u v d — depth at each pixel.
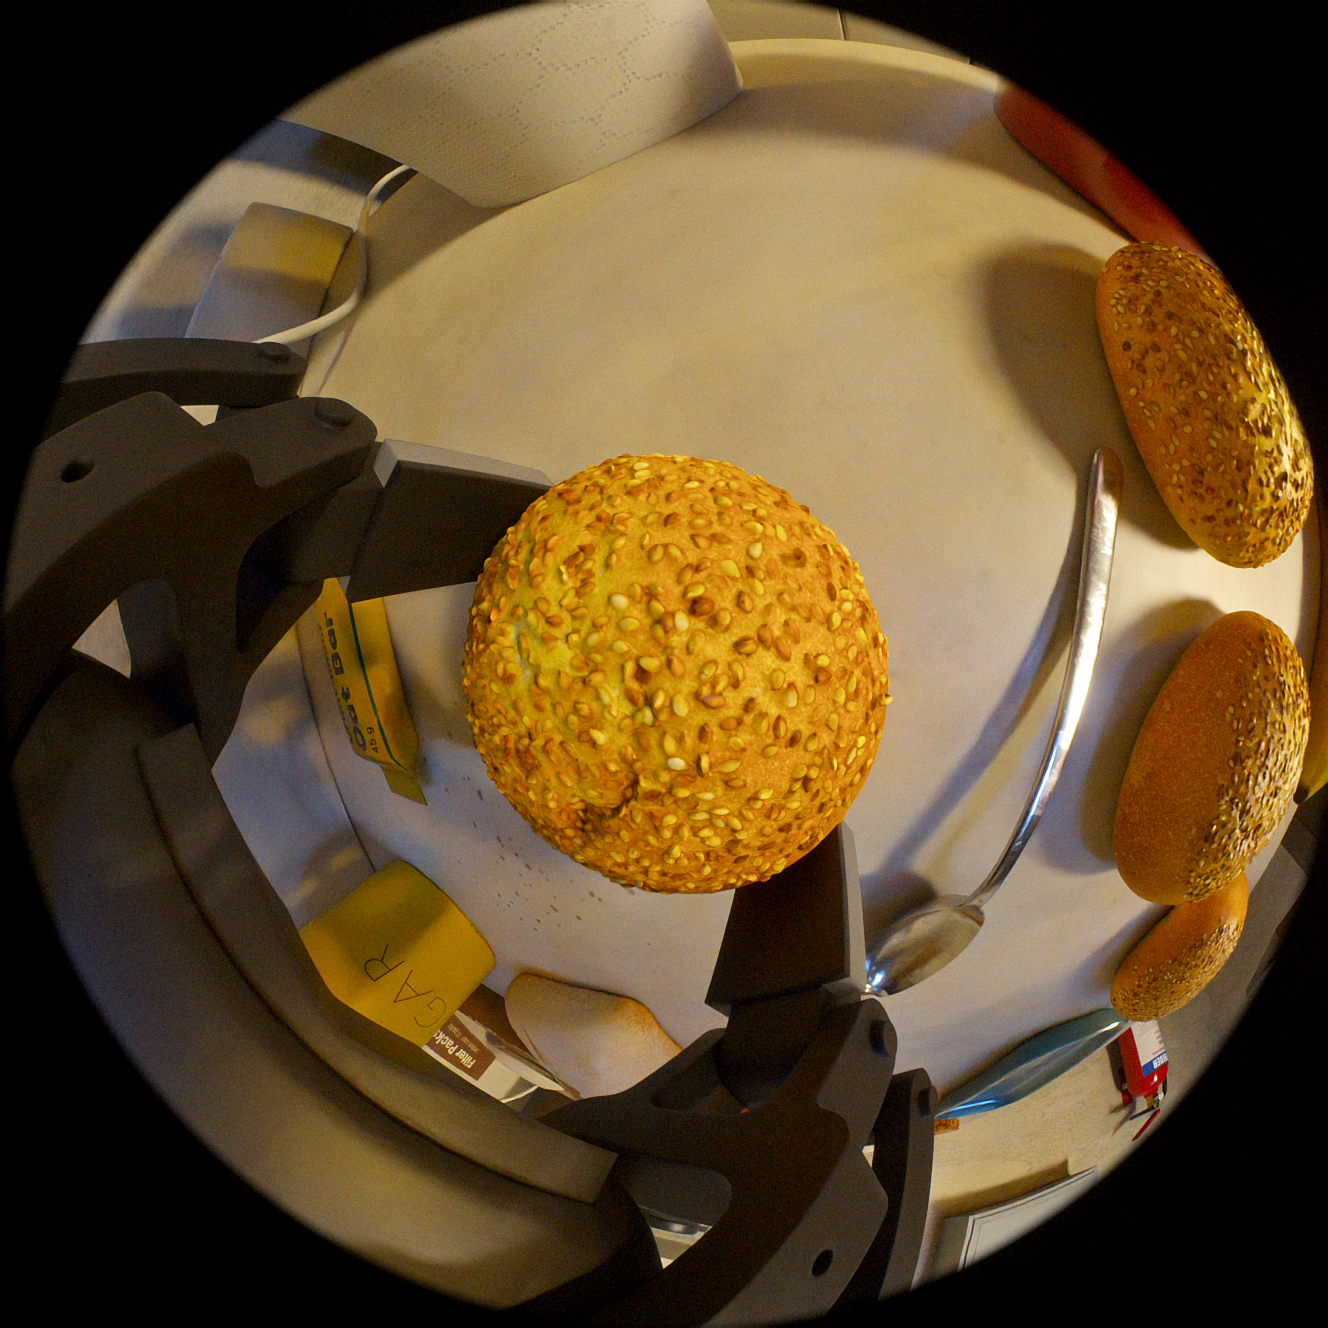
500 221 0.056
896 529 0.054
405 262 0.069
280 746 0.144
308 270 0.067
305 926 0.101
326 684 0.148
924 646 0.057
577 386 0.066
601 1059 0.096
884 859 0.069
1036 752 0.052
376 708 0.098
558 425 0.069
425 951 0.125
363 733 0.097
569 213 0.051
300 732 0.158
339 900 0.127
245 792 0.117
